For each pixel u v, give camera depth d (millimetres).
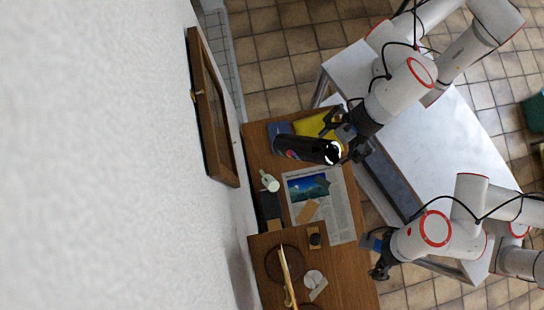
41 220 114
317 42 2363
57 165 135
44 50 133
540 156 2261
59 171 135
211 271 393
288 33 2371
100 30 203
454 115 1387
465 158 1361
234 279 535
